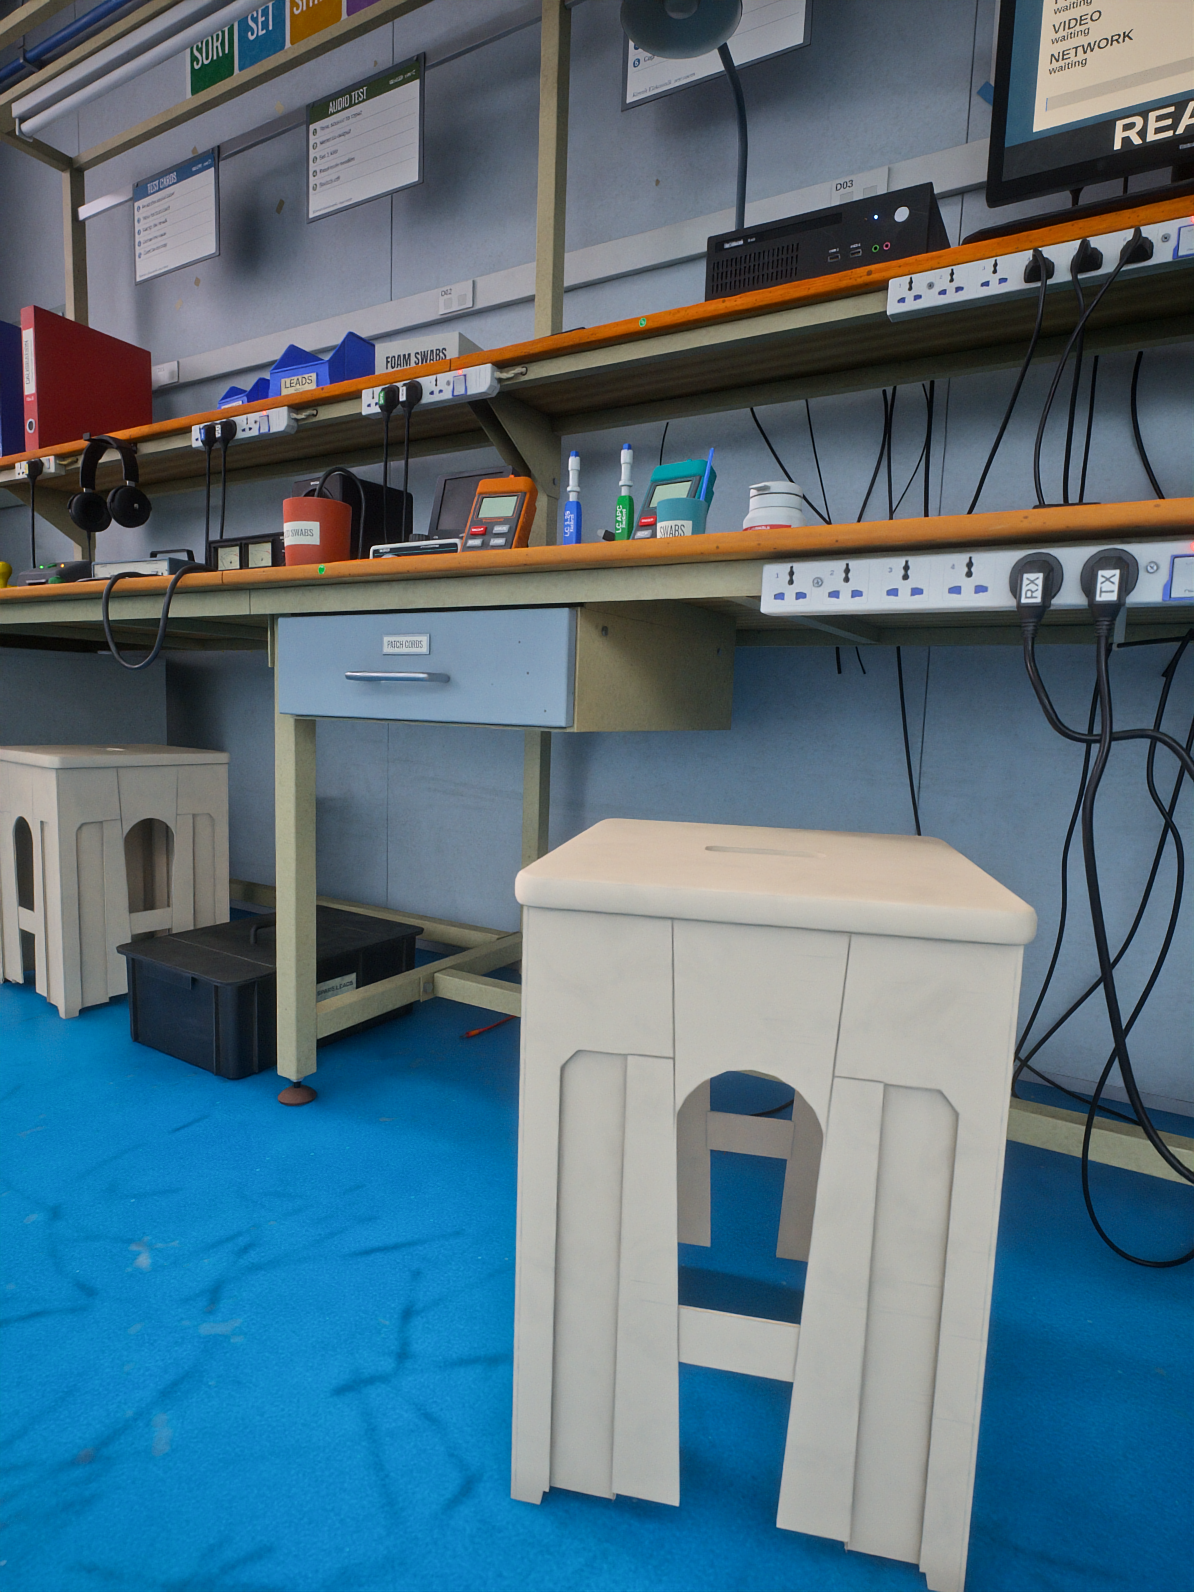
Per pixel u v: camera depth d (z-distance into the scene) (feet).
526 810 5.443
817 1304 1.825
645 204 5.143
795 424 4.802
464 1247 2.947
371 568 3.047
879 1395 1.835
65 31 7.555
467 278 5.822
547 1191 1.922
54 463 6.326
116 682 6.552
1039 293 3.184
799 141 4.672
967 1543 1.814
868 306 3.502
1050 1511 2.032
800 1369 1.847
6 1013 4.928
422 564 2.930
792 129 4.686
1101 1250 3.047
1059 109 3.605
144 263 6.929
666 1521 1.975
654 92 4.678
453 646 3.064
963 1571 1.822
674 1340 1.898
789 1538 1.944
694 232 4.945
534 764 5.385
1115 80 3.502
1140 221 2.964
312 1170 3.396
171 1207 3.120
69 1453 2.100
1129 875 4.170
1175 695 4.021
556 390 4.699
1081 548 2.006
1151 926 4.141
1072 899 4.300
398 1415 2.244
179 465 6.498
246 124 6.748
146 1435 2.158
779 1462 2.141
